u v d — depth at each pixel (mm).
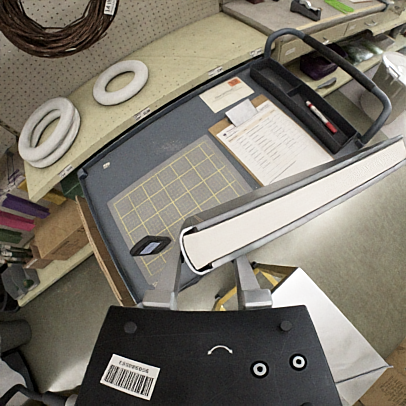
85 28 422
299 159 538
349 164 99
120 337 82
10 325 1125
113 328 85
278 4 783
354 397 315
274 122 582
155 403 57
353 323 1073
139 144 620
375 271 1153
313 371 65
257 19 742
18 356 1143
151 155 602
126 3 606
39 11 441
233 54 725
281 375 66
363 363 341
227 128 593
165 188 561
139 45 807
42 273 1277
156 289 119
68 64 676
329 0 777
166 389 62
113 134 690
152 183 570
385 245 1192
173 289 119
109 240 538
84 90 777
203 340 83
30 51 372
